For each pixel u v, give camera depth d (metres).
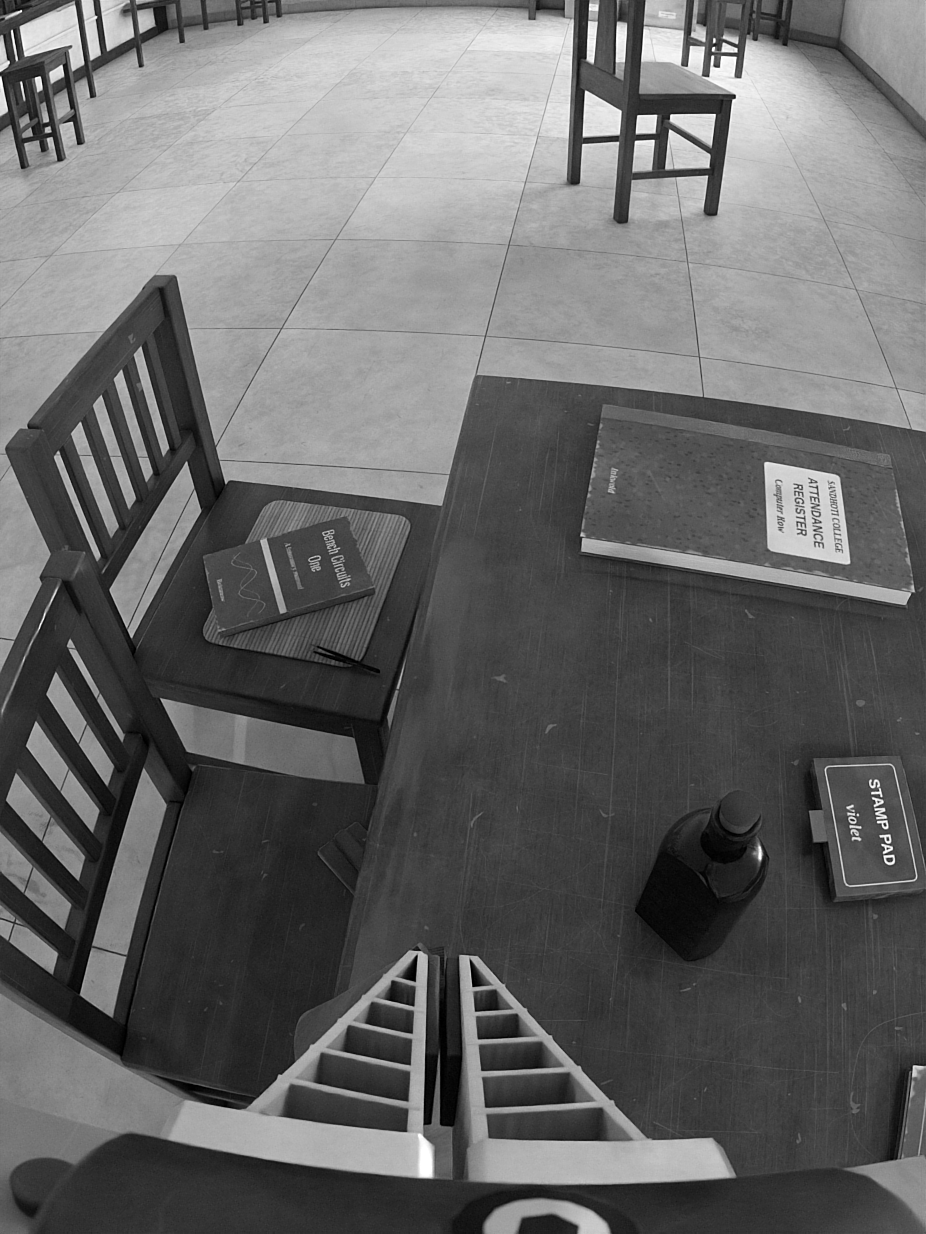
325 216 2.954
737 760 0.694
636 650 0.764
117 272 2.754
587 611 0.791
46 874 0.701
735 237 2.882
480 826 0.658
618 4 5.424
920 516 0.880
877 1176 0.055
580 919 0.610
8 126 4.418
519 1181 0.066
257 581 1.199
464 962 0.134
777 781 0.680
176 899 0.920
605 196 3.072
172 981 0.858
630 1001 0.570
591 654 0.761
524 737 0.709
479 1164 0.069
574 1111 0.087
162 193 3.223
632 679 0.745
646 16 5.397
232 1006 0.844
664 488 0.861
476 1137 0.079
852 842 0.627
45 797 0.701
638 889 0.625
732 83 4.396
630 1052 0.545
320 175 3.235
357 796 1.012
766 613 0.791
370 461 2.051
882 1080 0.518
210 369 2.317
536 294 2.554
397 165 3.281
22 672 0.651
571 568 0.824
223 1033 0.824
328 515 1.301
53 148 3.890
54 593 0.701
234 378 2.284
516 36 5.008
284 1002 0.851
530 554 0.835
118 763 0.857
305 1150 0.067
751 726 0.714
